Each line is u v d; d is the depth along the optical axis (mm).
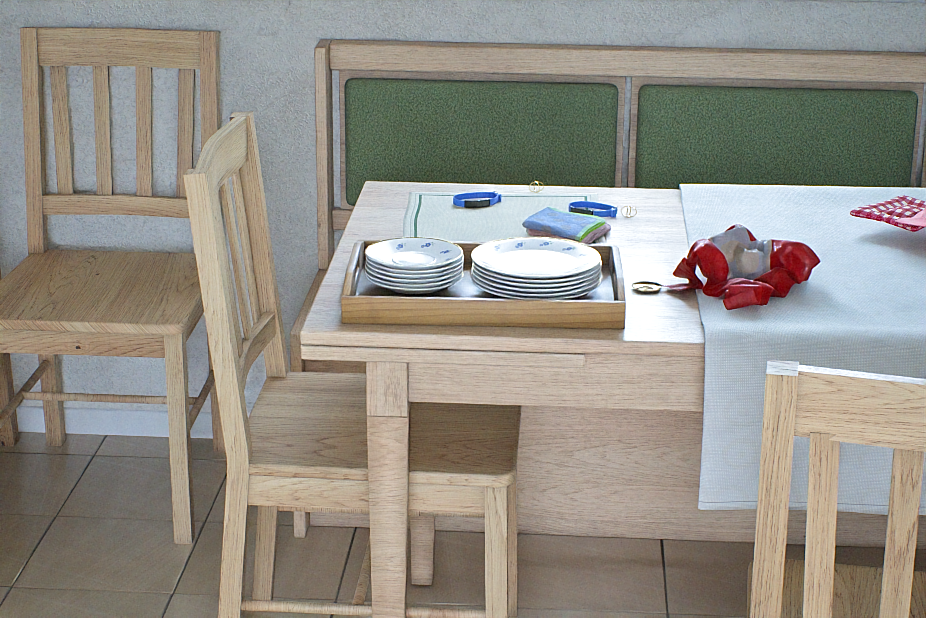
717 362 2548
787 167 3778
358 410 3103
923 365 2532
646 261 2918
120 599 3426
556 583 3500
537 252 2787
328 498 2912
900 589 2084
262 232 3158
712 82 3770
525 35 3805
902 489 2029
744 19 3764
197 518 3751
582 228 3001
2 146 3959
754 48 3769
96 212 3895
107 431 4148
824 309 2701
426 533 3445
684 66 3743
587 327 2620
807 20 3756
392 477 2746
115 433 4148
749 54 3727
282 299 4029
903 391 1978
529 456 3610
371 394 2703
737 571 3554
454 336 2591
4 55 3894
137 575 3516
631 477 3609
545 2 3780
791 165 3776
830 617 2118
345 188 3896
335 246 3981
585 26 3790
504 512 2885
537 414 3580
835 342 2553
